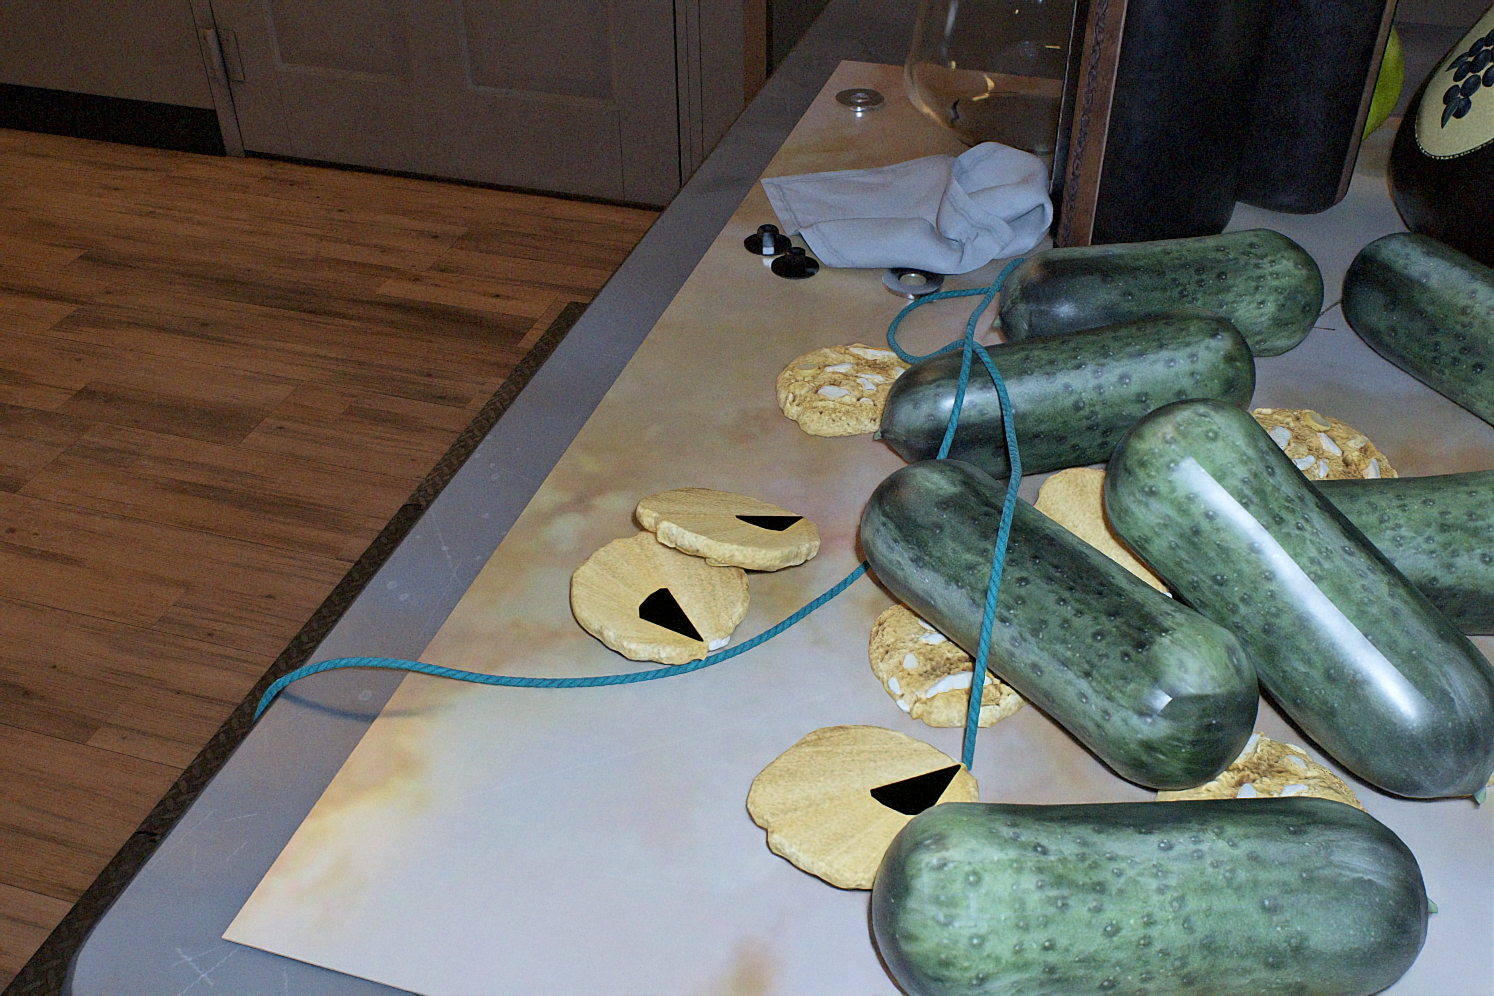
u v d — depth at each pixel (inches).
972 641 17.76
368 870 16.67
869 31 39.29
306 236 106.07
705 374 25.23
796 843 16.18
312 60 110.30
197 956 15.82
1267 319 24.18
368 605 20.46
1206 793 16.94
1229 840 14.34
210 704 67.62
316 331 95.08
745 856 16.81
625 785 17.68
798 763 17.24
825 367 24.53
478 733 18.39
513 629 19.96
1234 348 21.28
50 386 89.84
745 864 16.71
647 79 102.61
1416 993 15.31
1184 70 25.31
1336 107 28.28
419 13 104.91
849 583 20.50
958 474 18.43
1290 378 25.03
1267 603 16.55
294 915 16.17
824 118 34.33
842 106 34.76
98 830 61.63
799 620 20.08
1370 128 31.69
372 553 75.90
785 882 16.51
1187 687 15.84
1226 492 16.75
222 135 116.57
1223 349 21.18
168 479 81.93
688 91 102.22
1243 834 14.41
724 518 20.55
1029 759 17.99
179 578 74.96
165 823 61.42
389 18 106.04
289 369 91.31
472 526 21.90
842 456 23.23
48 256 103.73
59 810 62.53
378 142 112.52
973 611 17.41
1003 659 17.37
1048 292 23.84
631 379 25.11
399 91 109.25
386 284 100.16
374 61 108.58
